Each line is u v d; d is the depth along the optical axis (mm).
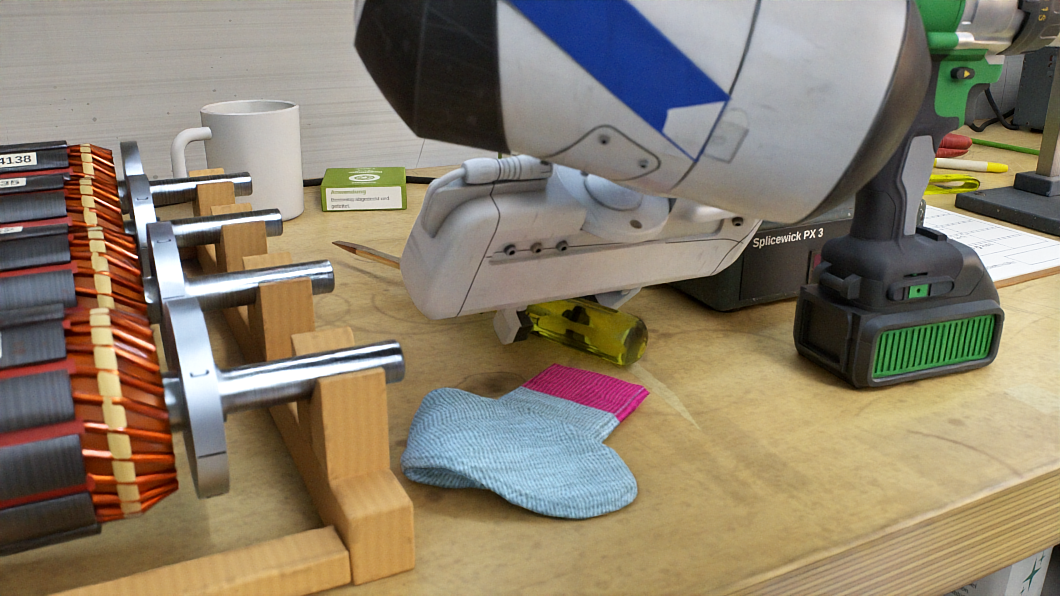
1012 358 511
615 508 362
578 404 436
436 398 411
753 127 261
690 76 252
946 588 386
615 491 365
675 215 461
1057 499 407
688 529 352
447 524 354
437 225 413
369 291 606
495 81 255
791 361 505
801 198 280
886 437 423
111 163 572
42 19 791
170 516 356
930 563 373
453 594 314
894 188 454
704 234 496
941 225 763
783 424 435
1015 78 1414
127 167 569
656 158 273
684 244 491
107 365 278
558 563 331
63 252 368
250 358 474
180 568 300
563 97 259
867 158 269
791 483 384
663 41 245
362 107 951
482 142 282
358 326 547
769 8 251
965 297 478
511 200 413
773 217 297
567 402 438
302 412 355
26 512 266
